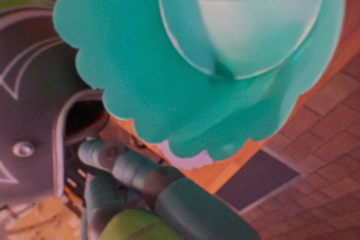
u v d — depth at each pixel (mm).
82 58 179
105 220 77
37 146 180
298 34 173
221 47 219
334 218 1452
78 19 169
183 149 170
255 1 177
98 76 190
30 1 187
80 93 196
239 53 211
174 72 240
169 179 85
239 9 187
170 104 213
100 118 375
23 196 203
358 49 160
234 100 198
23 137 172
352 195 1275
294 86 111
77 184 2571
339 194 1318
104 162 103
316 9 158
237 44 206
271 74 188
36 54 174
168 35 249
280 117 104
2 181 179
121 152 103
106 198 91
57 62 185
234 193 1955
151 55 230
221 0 192
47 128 181
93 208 86
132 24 211
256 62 207
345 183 1251
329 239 1597
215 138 163
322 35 100
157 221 72
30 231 2480
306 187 1436
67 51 193
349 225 1413
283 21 173
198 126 187
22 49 169
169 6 227
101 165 102
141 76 217
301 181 1431
